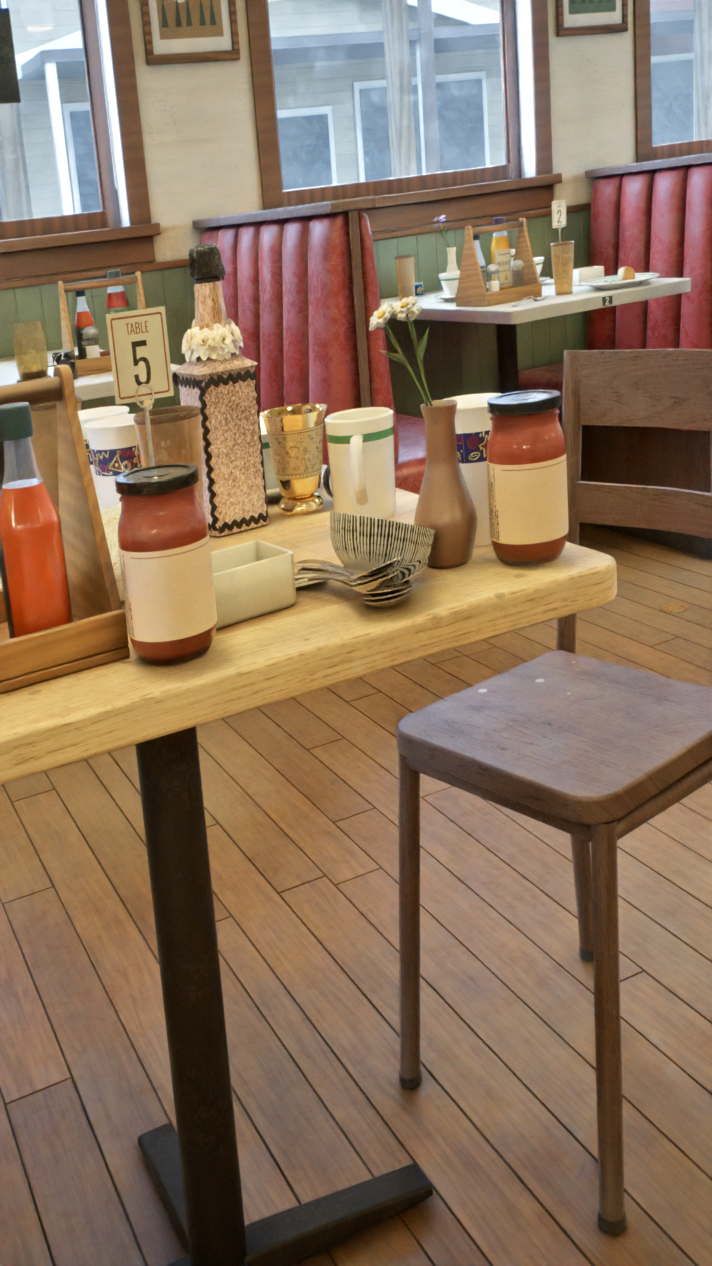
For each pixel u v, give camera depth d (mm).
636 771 1543
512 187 4948
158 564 1020
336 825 2703
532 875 2411
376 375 3524
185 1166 1502
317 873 2513
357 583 1102
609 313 5052
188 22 4322
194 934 1429
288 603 1163
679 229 4647
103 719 979
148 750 1382
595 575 1172
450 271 4664
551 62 4994
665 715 1691
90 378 3282
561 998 2041
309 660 1052
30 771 960
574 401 1917
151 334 1230
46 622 1059
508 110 5061
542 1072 1878
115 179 4409
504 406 1168
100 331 4364
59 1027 2132
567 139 5083
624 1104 1796
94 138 4368
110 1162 1809
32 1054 2071
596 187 5052
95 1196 1750
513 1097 1835
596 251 5064
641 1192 1639
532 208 5048
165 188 4389
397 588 1104
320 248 3446
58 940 2396
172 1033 1464
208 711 1018
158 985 2212
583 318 5255
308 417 1488
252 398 1454
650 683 1802
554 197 5099
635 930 2200
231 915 2407
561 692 1808
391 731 3145
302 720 3281
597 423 1905
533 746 1645
